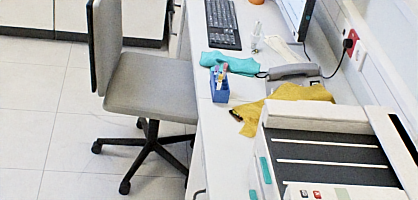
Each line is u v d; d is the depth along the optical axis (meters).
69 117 2.991
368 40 1.974
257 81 2.118
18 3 3.381
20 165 2.649
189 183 2.133
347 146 1.509
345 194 1.279
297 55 2.325
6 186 2.529
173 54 3.236
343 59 2.286
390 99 1.765
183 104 2.434
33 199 2.490
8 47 3.456
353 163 1.454
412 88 1.727
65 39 3.609
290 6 2.297
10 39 3.533
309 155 1.454
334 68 2.283
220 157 1.732
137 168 2.625
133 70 2.578
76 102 3.106
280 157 1.431
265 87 2.092
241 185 1.643
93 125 2.966
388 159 1.489
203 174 1.811
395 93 1.736
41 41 3.567
